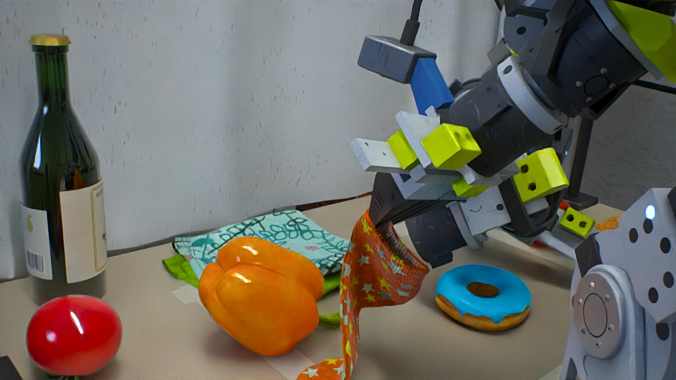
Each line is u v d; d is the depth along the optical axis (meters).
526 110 0.392
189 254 0.690
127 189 0.707
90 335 0.467
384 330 0.599
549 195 0.581
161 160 0.729
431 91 0.438
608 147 2.244
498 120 0.402
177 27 0.695
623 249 0.296
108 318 0.484
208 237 0.702
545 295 0.690
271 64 0.801
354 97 0.894
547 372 0.552
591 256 0.320
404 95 0.981
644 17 0.348
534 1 0.409
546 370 0.554
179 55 0.707
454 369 0.546
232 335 0.514
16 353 0.524
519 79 0.391
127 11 0.648
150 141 0.711
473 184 0.423
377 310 0.633
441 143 0.380
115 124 0.677
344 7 0.840
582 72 0.373
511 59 0.405
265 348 0.521
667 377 0.266
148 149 0.711
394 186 0.431
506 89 0.396
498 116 0.397
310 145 0.880
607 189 2.273
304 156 0.881
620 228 0.286
